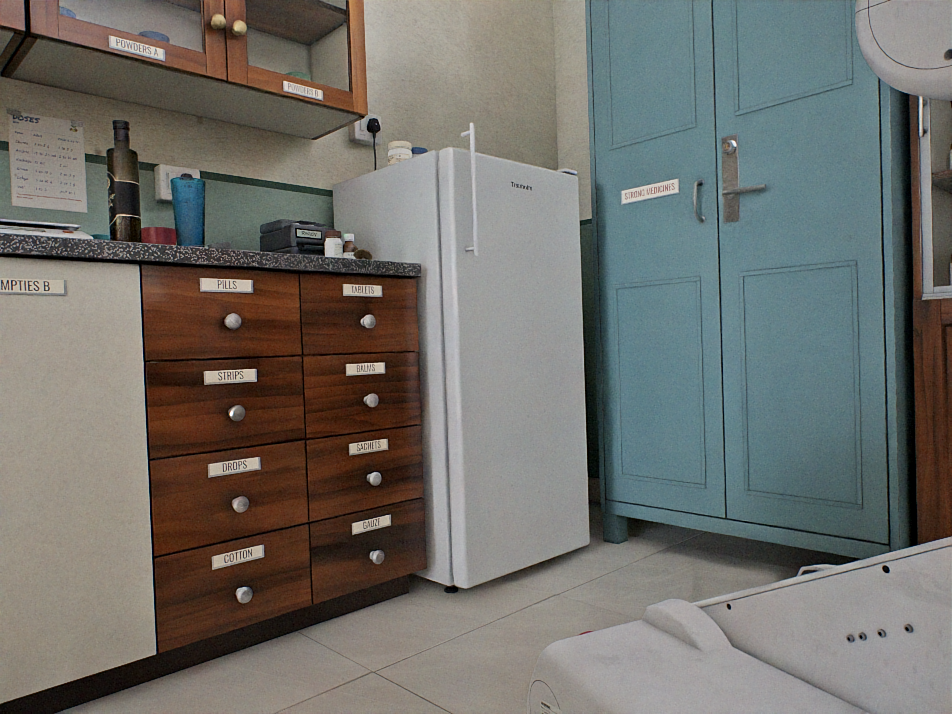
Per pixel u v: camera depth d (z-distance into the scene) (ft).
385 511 5.866
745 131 6.429
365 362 5.740
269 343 5.153
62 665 4.206
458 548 6.042
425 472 6.326
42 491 4.142
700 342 6.824
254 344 5.072
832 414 5.981
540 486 6.682
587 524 7.182
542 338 6.721
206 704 4.460
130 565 4.476
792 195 6.148
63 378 4.223
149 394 4.566
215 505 4.863
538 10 9.683
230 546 4.935
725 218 6.593
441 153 5.999
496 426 6.276
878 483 5.744
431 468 6.262
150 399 4.570
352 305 5.657
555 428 6.843
